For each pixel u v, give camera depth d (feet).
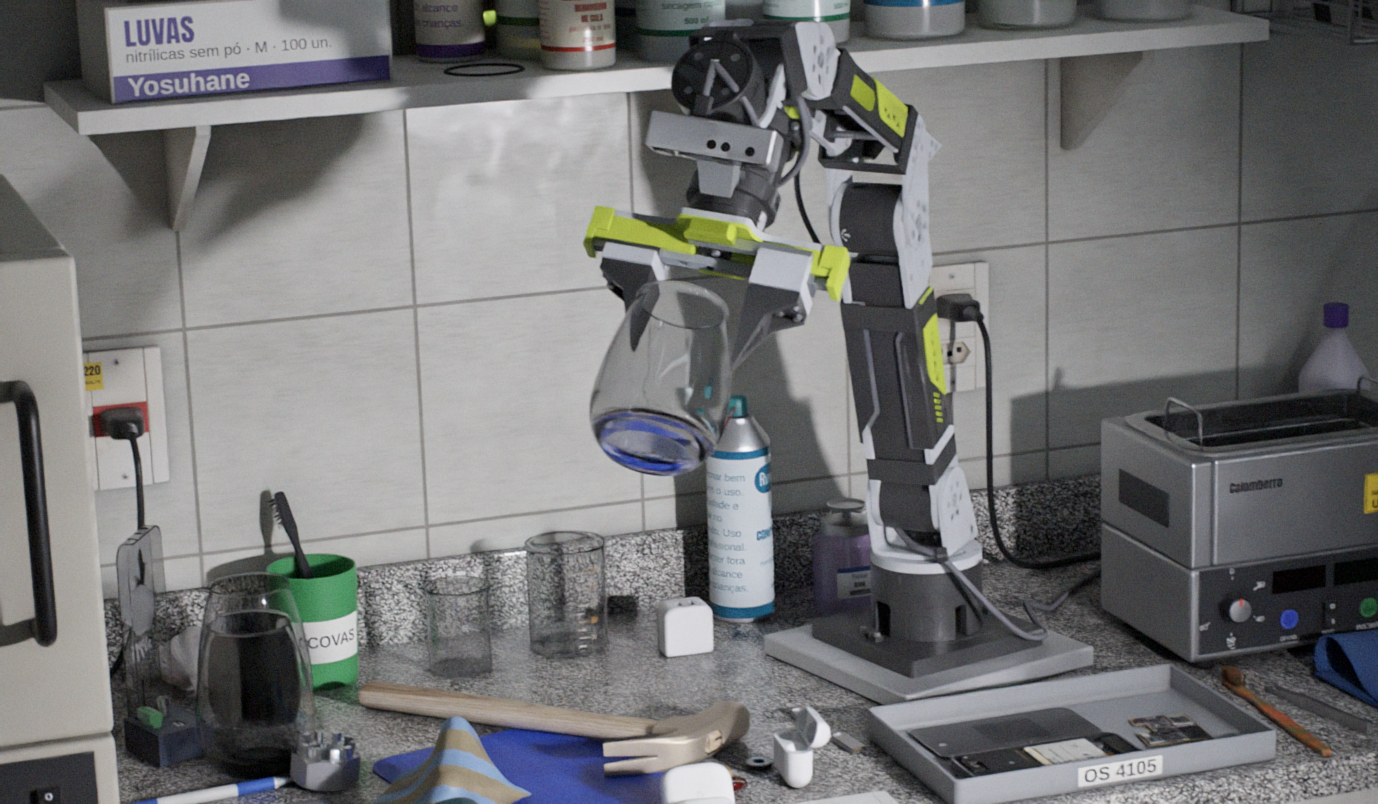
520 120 8.705
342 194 8.585
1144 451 8.508
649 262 7.077
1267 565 8.401
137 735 8.036
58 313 6.888
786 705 8.283
